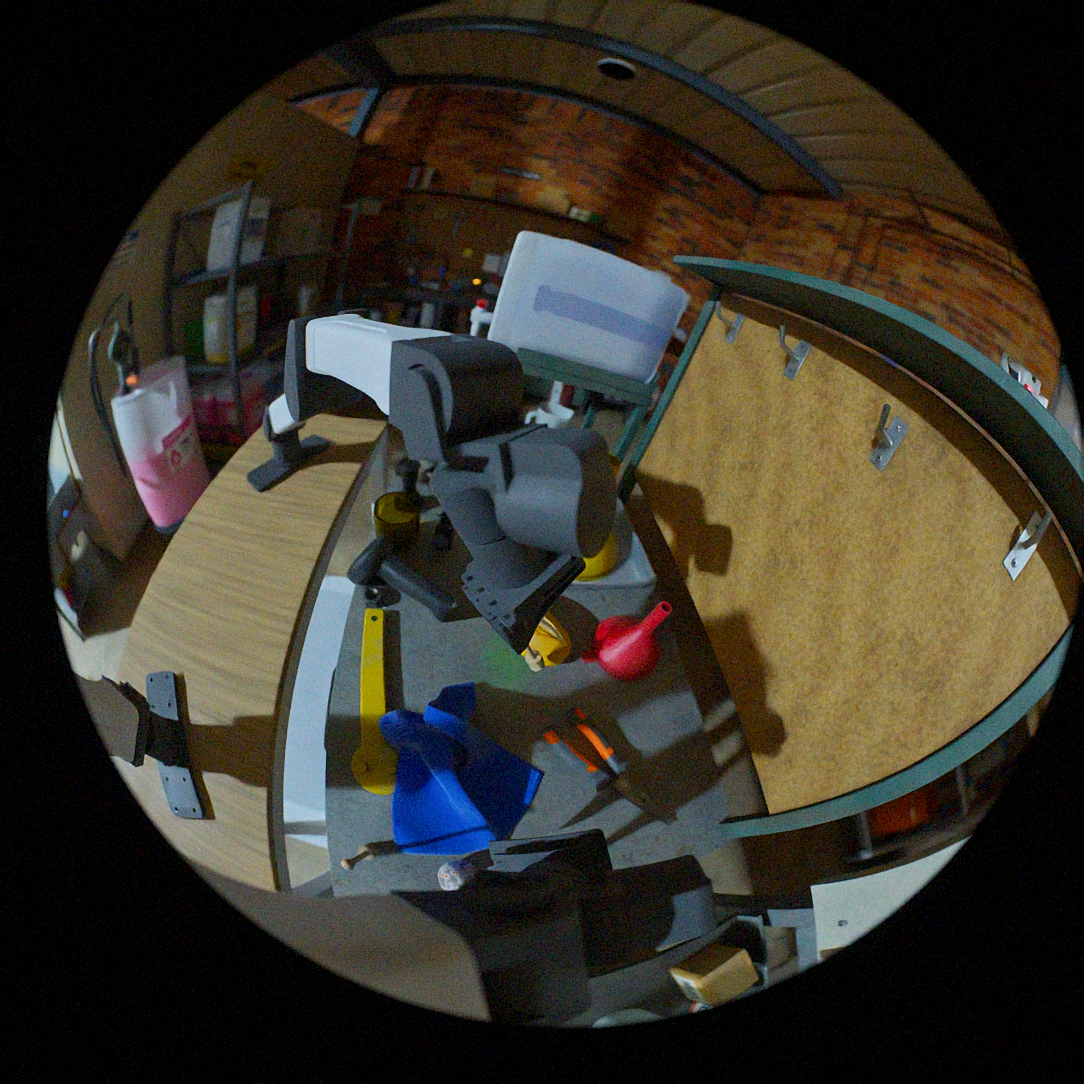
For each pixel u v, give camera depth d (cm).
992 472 9.8
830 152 74.9
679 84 80.0
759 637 35.8
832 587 27.3
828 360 29.0
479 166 184.6
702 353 54.2
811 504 31.7
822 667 25.8
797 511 33.7
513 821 25.8
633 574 64.5
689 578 51.8
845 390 27.1
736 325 45.0
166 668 14.3
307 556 38.9
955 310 65.3
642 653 45.8
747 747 111.7
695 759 37.5
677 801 31.6
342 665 33.2
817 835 67.4
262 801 12.7
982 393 8.1
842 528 27.2
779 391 37.2
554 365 61.9
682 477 57.5
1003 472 8.5
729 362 47.2
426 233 223.4
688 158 188.0
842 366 27.1
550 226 242.0
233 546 33.0
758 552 38.9
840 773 17.7
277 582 33.6
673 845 25.8
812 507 31.6
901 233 81.1
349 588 102.8
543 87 121.4
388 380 18.0
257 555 34.5
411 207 199.0
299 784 41.6
